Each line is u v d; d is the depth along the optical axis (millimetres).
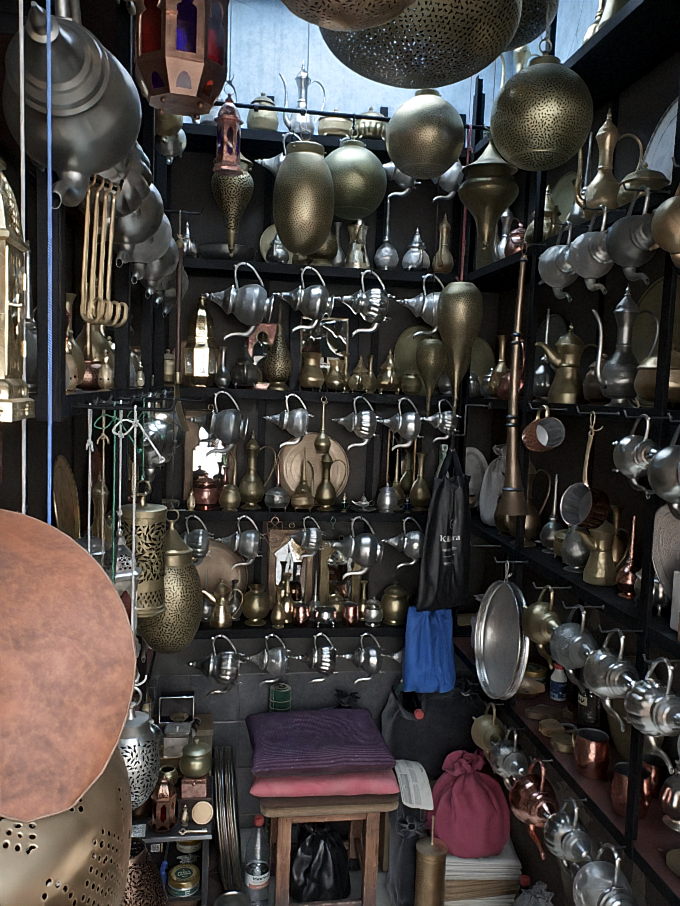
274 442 3058
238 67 2907
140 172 1105
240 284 2981
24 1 928
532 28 1973
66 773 345
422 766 2821
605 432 2247
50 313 540
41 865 321
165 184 2684
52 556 394
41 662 355
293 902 2749
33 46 740
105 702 364
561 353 2128
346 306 3051
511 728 2227
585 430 2370
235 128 1923
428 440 3153
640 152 1980
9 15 929
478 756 2757
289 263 2969
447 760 2765
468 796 2724
